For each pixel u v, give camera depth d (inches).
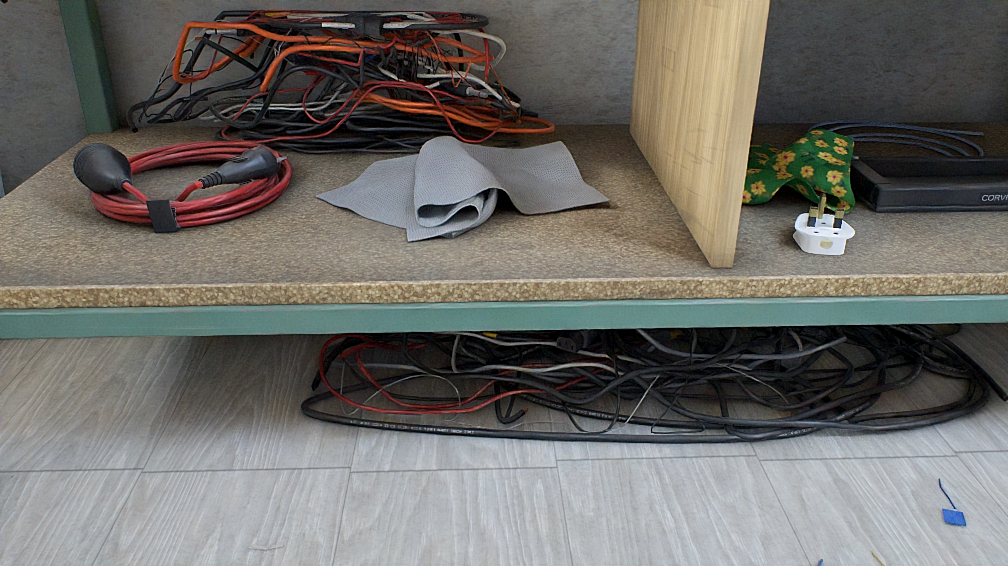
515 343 35.23
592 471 30.69
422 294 27.04
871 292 27.72
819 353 35.53
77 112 43.18
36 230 30.54
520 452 31.65
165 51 42.01
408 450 31.72
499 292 27.13
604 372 36.66
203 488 29.73
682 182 31.67
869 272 27.78
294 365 37.03
